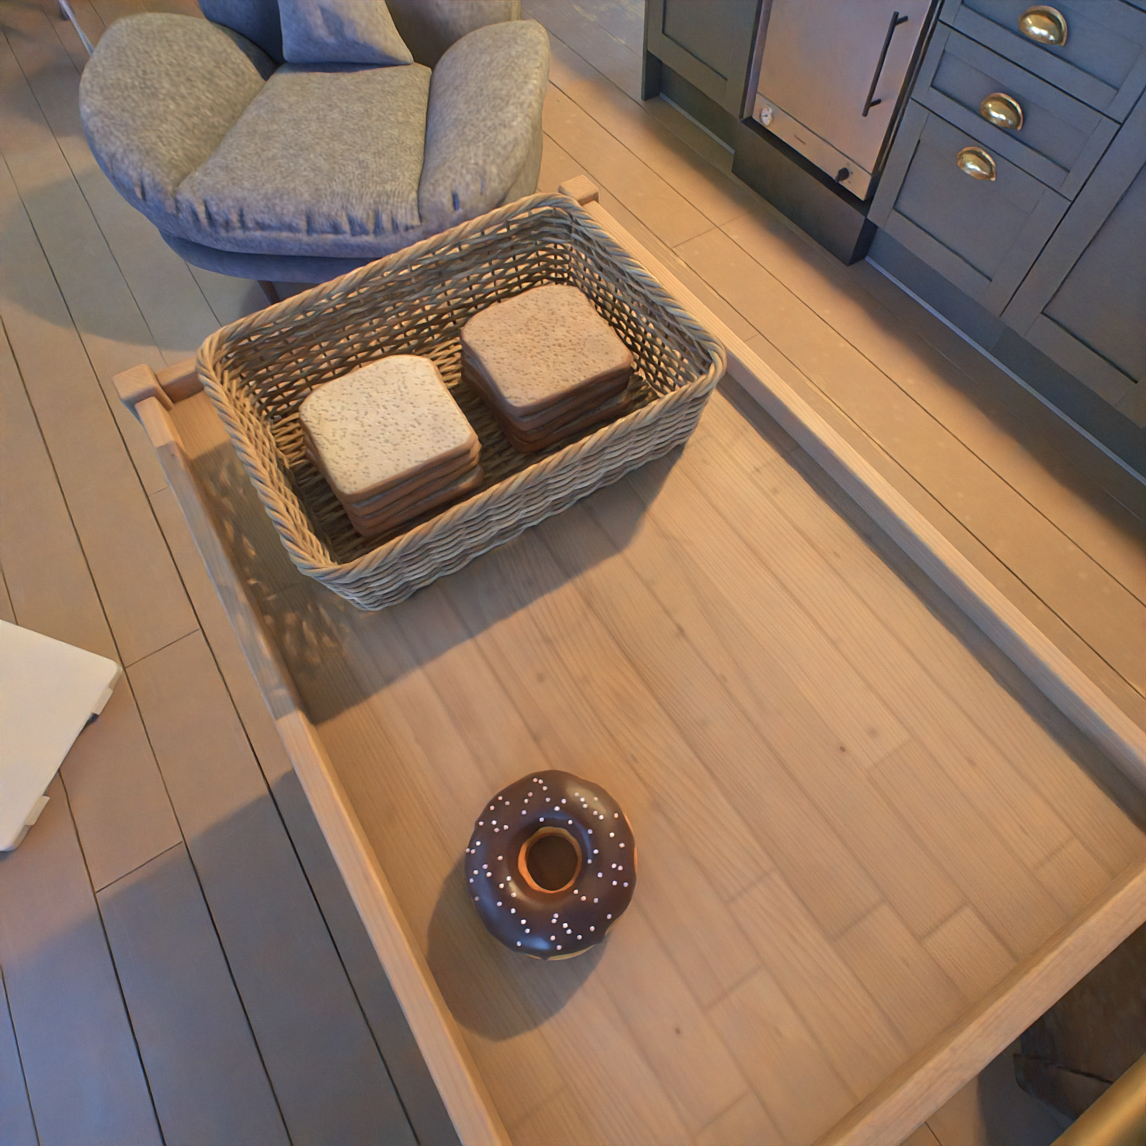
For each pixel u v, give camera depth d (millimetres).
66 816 1298
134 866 1255
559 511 537
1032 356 1636
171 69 1584
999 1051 365
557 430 559
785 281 1881
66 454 1685
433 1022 378
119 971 1180
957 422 1651
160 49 1589
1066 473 1578
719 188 2066
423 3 1625
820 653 490
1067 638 1400
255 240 1540
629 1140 370
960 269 1611
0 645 1298
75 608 1494
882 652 489
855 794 446
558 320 555
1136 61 1147
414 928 418
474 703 480
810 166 1864
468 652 497
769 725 468
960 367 1728
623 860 398
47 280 1969
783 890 422
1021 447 1614
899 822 438
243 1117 1085
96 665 1362
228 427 482
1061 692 458
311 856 1254
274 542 543
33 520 1600
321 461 503
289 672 494
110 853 1266
